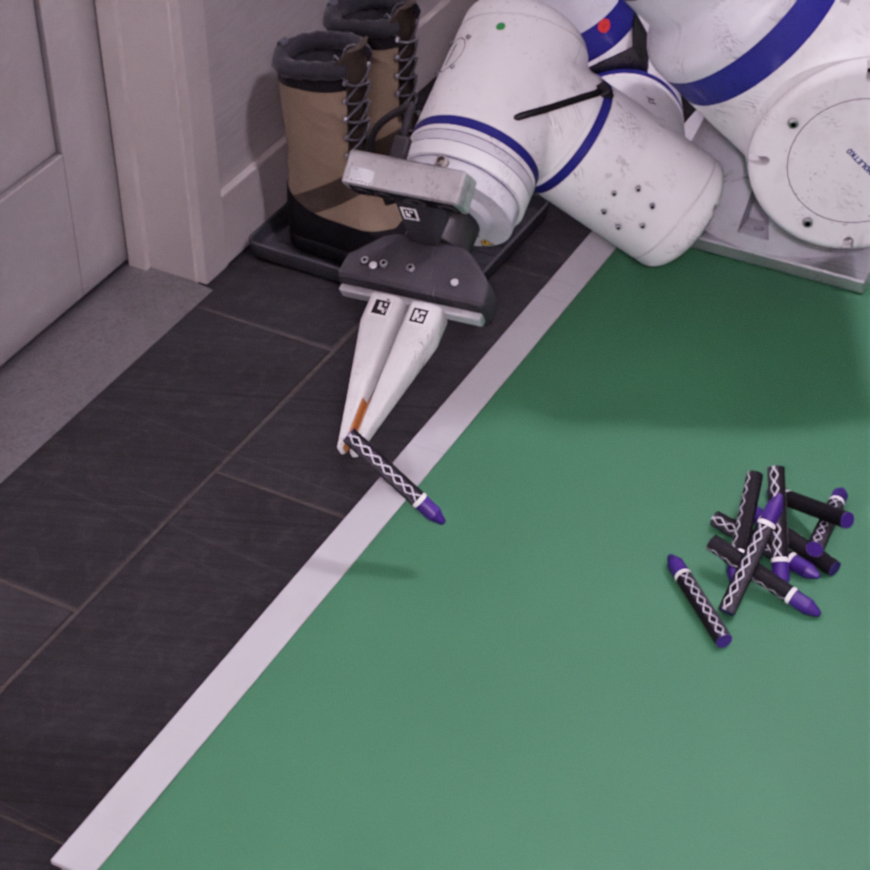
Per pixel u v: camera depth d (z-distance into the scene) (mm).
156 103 2872
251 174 3064
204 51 2847
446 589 1443
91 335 2936
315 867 1252
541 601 1432
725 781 1300
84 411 2809
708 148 1757
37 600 2516
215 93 2935
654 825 1273
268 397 2828
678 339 1671
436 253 1479
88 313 2979
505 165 1484
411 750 1325
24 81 2740
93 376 2863
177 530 2612
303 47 2952
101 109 2898
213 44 2892
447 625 1415
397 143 1437
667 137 1564
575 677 1374
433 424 1594
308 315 2979
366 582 1450
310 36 2954
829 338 1669
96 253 2994
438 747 1327
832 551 1468
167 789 1303
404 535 1489
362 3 3050
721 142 1739
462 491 1526
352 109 2928
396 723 1344
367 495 1529
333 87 2885
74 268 2956
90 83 2856
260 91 3044
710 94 1469
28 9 2702
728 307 1705
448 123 1490
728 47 1429
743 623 1412
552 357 1655
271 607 1436
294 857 1258
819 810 1281
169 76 2830
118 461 2724
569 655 1390
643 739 1330
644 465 1546
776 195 1495
